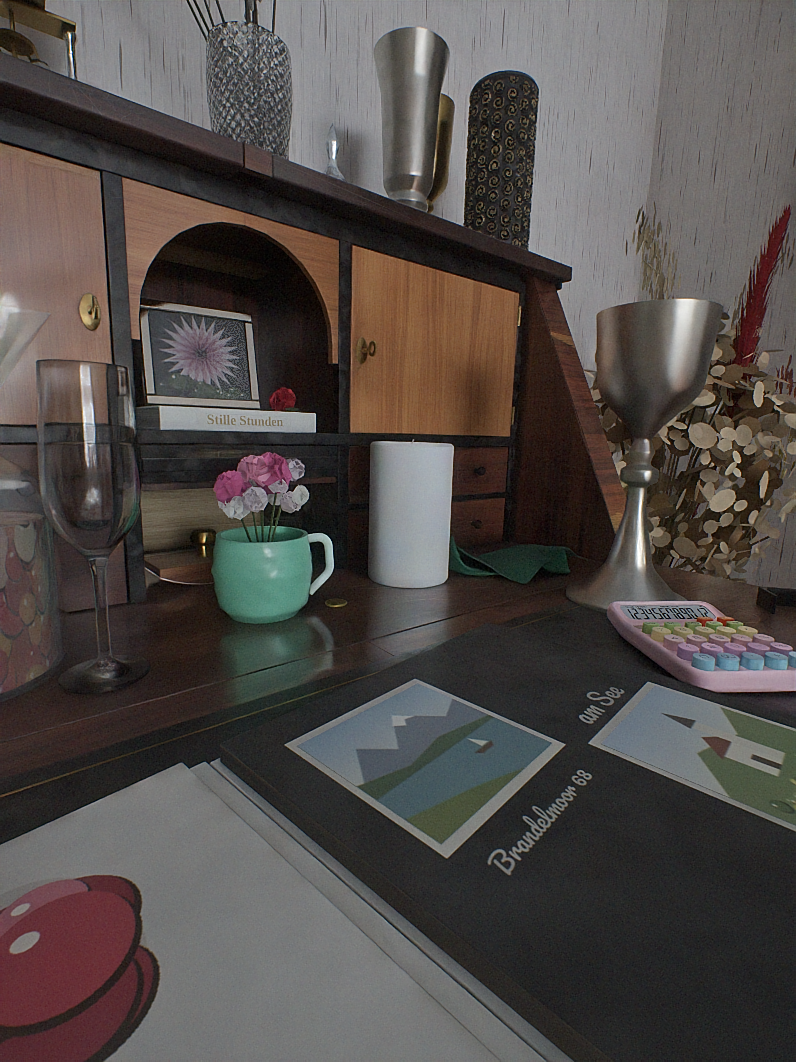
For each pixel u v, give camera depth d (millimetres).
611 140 1330
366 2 866
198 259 735
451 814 230
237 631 465
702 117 1352
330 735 287
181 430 534
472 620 509
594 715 316
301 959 166
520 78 756
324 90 845
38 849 206
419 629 482
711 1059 142
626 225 1429
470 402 785
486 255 728
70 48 538
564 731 298
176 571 575
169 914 180
